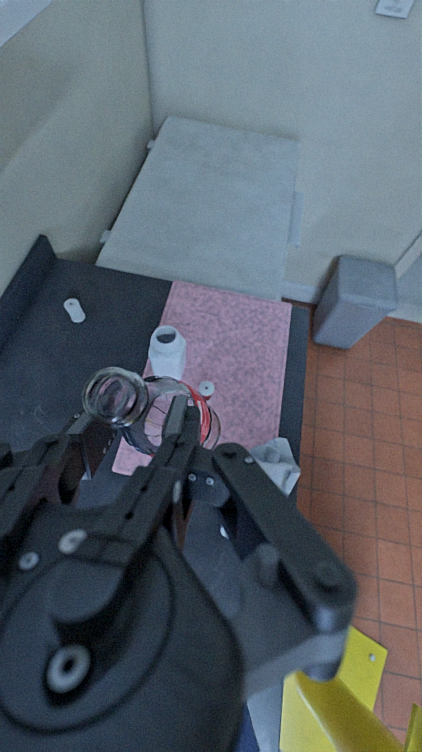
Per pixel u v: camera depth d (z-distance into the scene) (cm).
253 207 92.4
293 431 58.6
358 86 98.2
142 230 84.7
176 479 8.9
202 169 98.2
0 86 49.9
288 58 95.6
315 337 172.5
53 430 55.1
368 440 153.8
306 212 138.5
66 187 72.7
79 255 84.8
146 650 5.3
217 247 84.3
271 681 6.0
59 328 64.0
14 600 6.1
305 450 149.1
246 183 97.0
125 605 5.9
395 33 87.0
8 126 53.0
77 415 13.8
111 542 6.4
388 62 92.3
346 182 124.2
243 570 7.3
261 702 41.9
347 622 6.0
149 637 5.5
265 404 60.0
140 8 90.0
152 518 7.2
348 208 133.4
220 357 63.6
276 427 58.2
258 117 110.5
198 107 111.2
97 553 6.1
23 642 5.4
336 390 164.2
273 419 58.8
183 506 10.8
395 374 171.4
